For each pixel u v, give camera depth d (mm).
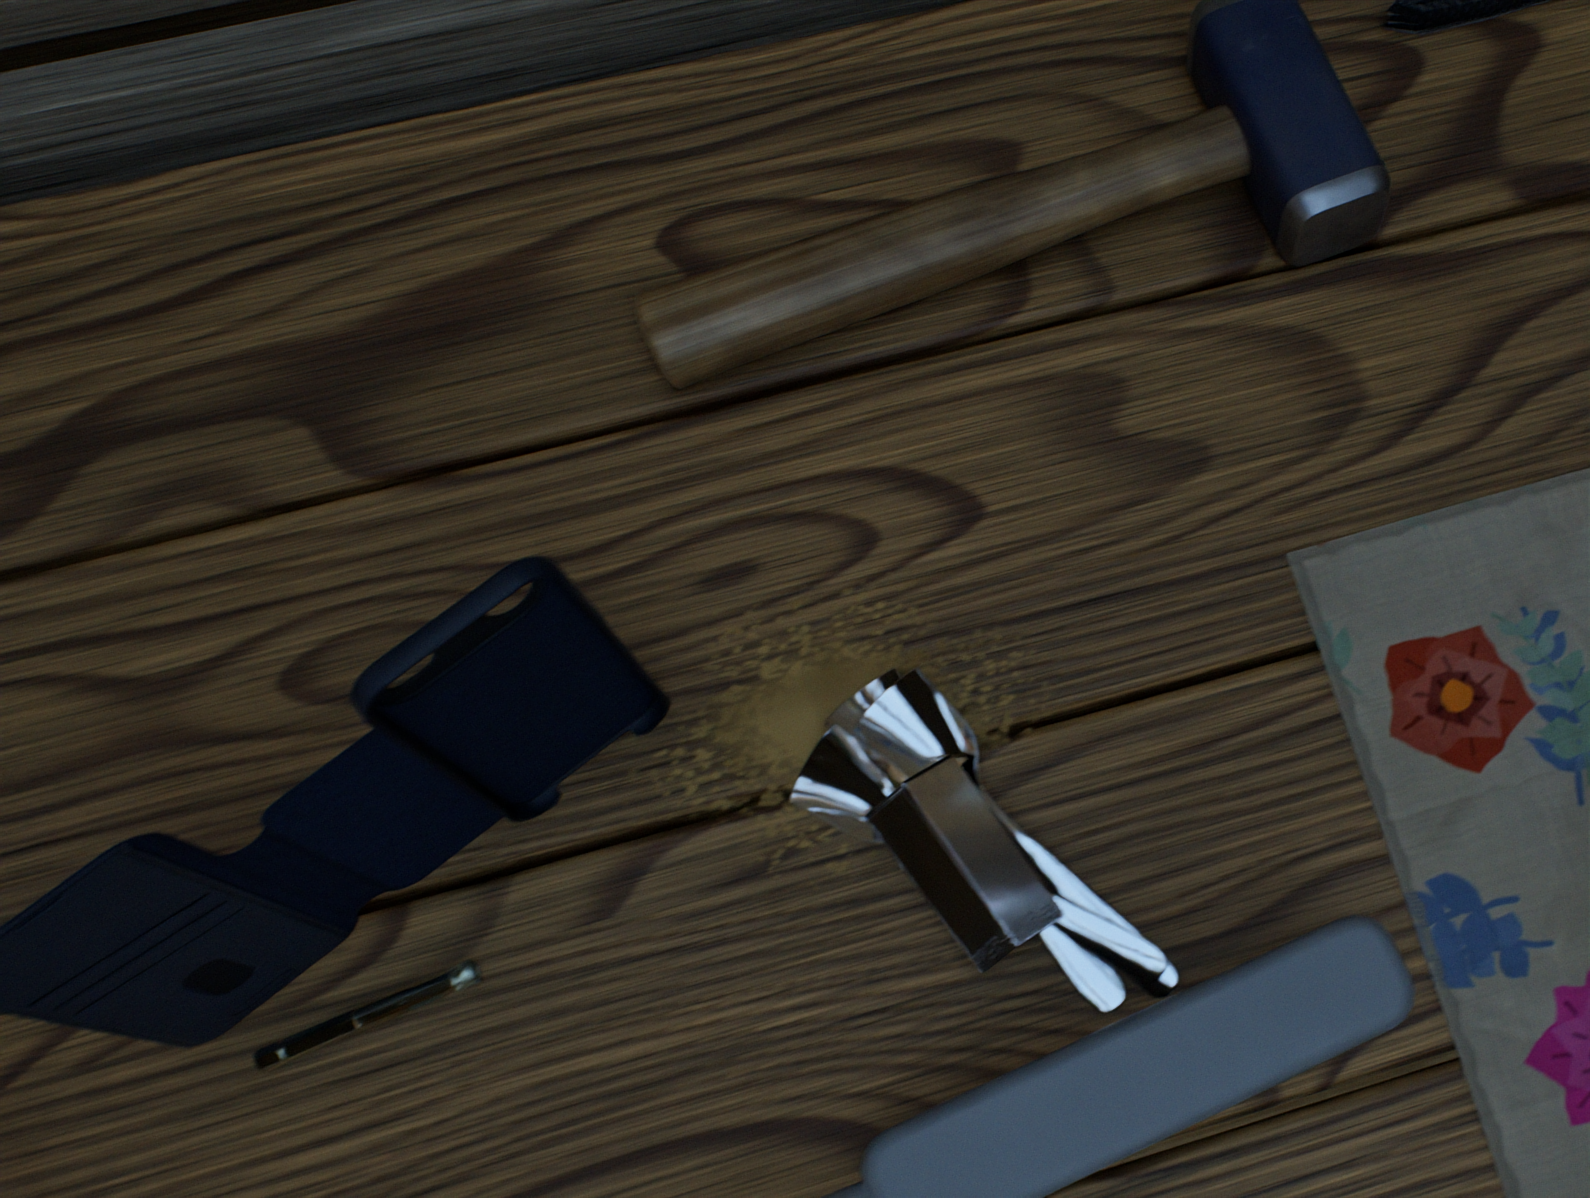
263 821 413
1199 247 578
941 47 596
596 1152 480
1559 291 581
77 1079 478
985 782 519
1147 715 528
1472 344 573
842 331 561
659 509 539
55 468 532
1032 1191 420
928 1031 495
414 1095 482
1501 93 604
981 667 529
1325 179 543
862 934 503
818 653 527
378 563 528
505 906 499
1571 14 616
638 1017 492
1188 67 590
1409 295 577
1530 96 604
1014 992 500
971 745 511
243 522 538
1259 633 538
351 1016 481
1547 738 531
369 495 535
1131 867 513
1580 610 545
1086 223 556
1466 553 549
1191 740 526
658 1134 483
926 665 529
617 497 539
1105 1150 423
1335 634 538
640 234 568
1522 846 521
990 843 495
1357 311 574
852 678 525
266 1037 485
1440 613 542
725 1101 486
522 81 617
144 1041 482
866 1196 420
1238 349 568
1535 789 526
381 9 580
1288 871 516
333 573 527
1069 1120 425
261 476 535
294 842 431
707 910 502
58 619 517
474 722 445
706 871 506
